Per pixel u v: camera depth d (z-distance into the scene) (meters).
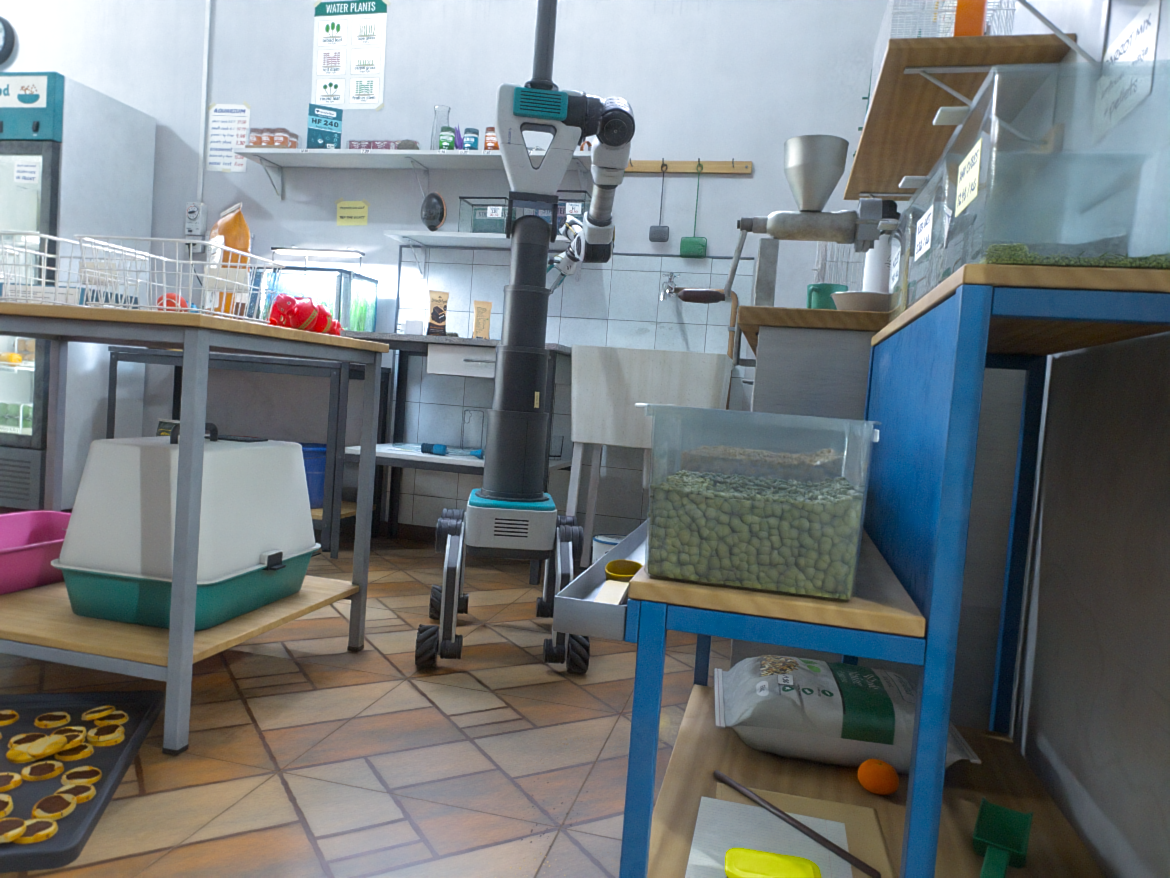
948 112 0.813
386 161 3.469
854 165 2.181
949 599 0.727
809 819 1.049
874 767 1.133
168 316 1.438
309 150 3.432
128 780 1.383
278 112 3.709
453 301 3.538
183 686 1.479
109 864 1.151
